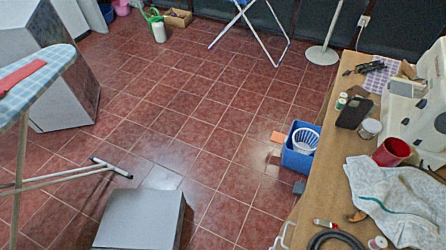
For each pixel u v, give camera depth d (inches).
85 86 75.27
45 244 55.42
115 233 50.42
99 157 69.84
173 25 114.71
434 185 30.09
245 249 54.08
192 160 68.66
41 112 69.08
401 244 25.90
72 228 57.54
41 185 47.07
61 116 71.82
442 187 29.80
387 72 45.04
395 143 31.18
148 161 68.71
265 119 77.70
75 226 57.81
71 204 61.23
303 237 27.44
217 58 98.51
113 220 52.10
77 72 71.60
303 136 67.93
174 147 71.55
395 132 32.77
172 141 72.93
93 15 105.25
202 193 62.44
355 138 35.88
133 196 55.41
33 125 72.23
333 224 28.00
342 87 42.82
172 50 102.57
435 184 30.08
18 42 52.85
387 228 27.02
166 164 67.99
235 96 84.53
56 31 63.67
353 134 36.34
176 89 87.33
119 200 54.88
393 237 26.33
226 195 62.05
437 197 29.64
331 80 88.87
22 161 43.24
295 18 99.23
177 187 63.65
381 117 37.34
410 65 42.67
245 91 86.02
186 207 60.22
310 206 29.64
